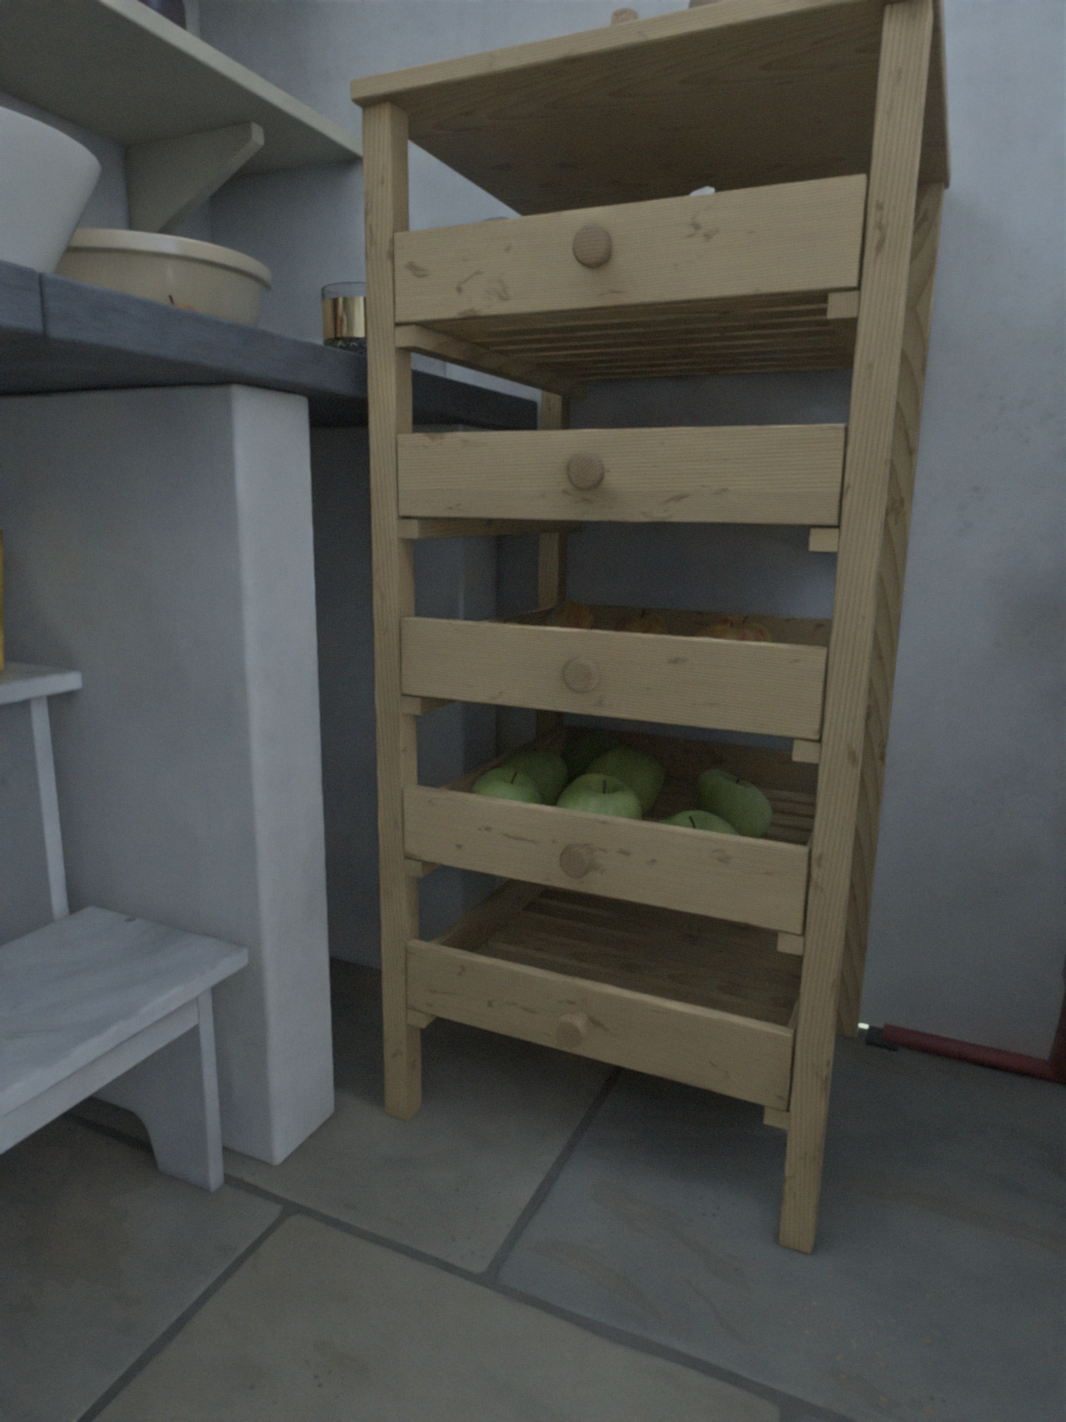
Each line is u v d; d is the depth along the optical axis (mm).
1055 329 984
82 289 598
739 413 1134
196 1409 688
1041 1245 855
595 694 817
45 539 899
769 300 720
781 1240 847
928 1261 834
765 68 725
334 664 1265
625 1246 846
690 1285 805
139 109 1126
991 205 986
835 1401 702
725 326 824
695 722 783
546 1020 906
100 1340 743
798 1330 762
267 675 845
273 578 839
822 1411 697
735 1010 966
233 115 1140
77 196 646
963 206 997
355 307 987
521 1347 743
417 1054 1015
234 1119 948
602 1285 803
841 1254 841
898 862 1159
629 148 890
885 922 1180
